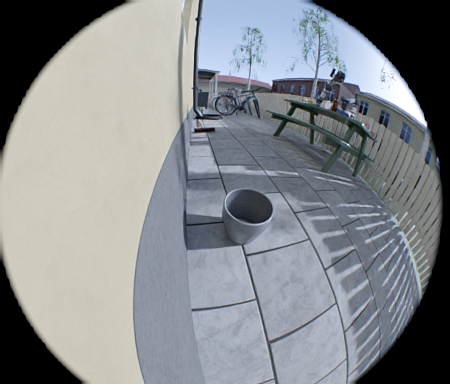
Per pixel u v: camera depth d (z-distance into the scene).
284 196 0.752
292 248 0.502
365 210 0.719
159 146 0.210
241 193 0.518
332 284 0.355
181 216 0.445
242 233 0.410
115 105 0.063
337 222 0.611
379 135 0.662
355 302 0.250
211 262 0.456
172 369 0.062
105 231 0.066
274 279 0.409
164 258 0.192
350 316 0.211
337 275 0.379
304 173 1.013
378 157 0.818
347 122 0.690
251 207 0.555
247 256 0.480
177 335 0.138
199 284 0.394
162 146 0.231
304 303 0.325
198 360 0.180
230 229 0.433
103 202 0.067
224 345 0.241
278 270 0.434
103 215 0.066
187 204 0.662
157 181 0.198
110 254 0.067
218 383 0.121
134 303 0.075
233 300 0.358
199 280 0.404
